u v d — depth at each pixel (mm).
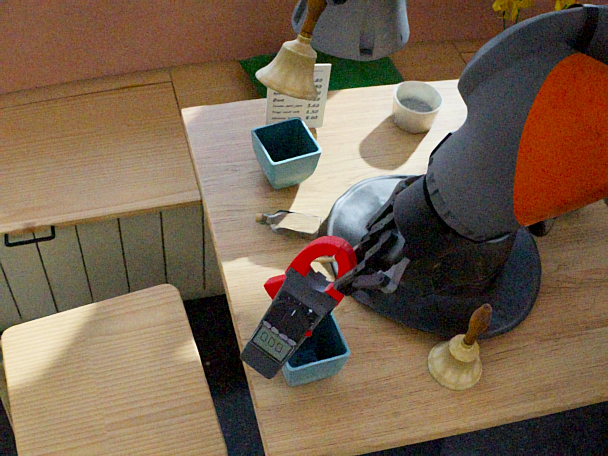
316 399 1073
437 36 1901
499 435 1821
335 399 1072
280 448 1037
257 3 1739
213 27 1784
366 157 1301
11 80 1815
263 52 1876
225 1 1721
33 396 1413
